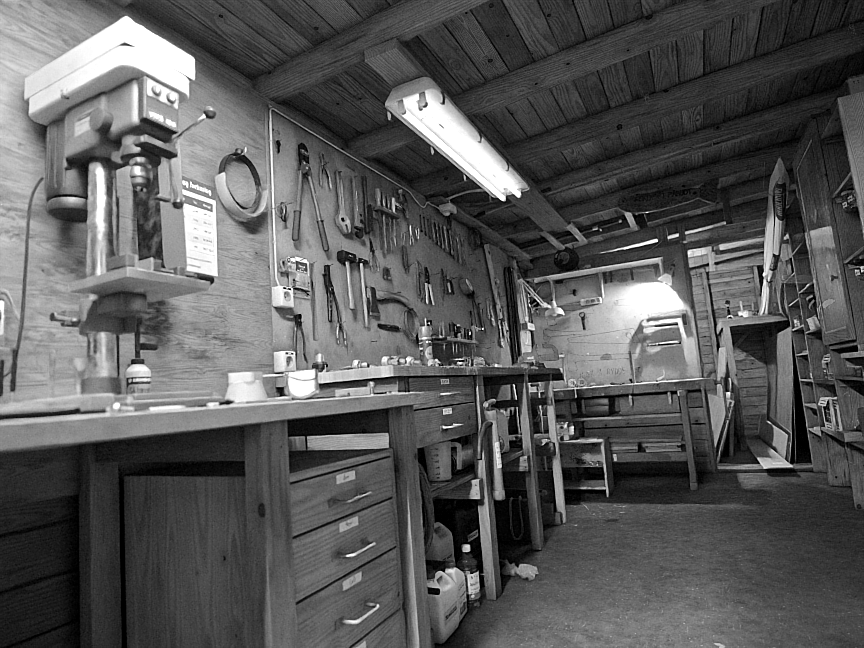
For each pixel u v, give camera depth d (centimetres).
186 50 174.7
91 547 122.6
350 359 233.9
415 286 298.4
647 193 393.2
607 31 219.2
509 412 447.6
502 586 235.9
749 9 198.5
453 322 322.2
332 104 241.8
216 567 114.6
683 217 499.5
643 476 465.8
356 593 126.5
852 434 295.9
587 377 506.5
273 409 101.9
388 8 188.4
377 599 133.7
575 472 441.1
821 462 416.9
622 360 493.7
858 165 232.1
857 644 160.6
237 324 178.3
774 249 422.1
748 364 701.4
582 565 254.3
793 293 434.6
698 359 465.0
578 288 517.0
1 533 120.5
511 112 271.5
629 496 392.7
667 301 480.4
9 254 119.5
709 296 720.0
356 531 129.7
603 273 505.5
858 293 261.5
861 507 304.2
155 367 149.1
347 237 243.9
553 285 524.5
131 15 157.3
